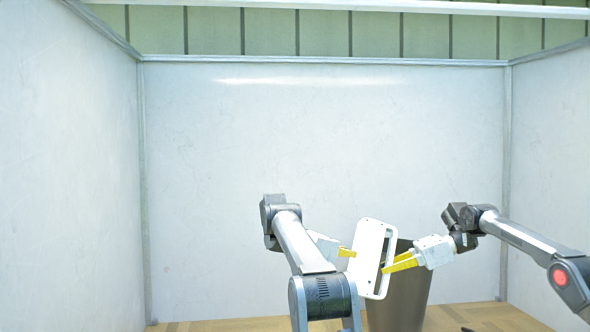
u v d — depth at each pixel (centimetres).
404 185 152.2
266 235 86.5
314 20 151.4
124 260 117.7
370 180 150.4
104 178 102.0
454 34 158.9
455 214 101.5
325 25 152.0
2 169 58.0
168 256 142.7
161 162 140.3
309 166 147.1
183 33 145.6
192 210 142.7
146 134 139.1
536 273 142.0
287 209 77.9
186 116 140.4
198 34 146.3
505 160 155.1
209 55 138.2
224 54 147.9
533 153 142.6
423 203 153.6
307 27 151.2
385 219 152.1
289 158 146.0
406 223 153.3
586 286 65.5
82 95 88.5
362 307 153.2
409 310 123.9
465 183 155.3
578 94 122.6
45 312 69.7
